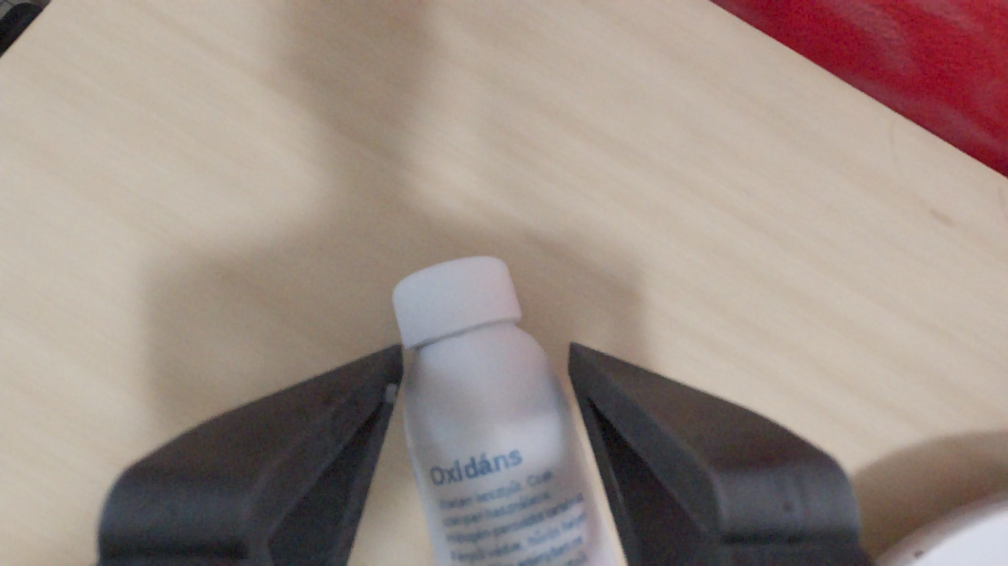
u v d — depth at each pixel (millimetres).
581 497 128
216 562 66
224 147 175
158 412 160
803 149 196
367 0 188
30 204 166
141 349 162
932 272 193
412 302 138
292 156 176
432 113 184
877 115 201
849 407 181
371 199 177
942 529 152
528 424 125
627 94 192
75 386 159
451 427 125
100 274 164
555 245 180
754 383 179
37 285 162
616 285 180
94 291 163
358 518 111
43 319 161
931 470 180
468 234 178
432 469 127
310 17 185
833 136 198
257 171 175
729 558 68
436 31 189
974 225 198
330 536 101
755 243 188
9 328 159
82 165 169
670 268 183
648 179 188
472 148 183
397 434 165
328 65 183
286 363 166
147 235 168
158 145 173
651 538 101
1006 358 190
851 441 179
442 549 127
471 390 126
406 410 138
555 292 178
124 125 173
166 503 67
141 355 162
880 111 202
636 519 104
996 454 184
